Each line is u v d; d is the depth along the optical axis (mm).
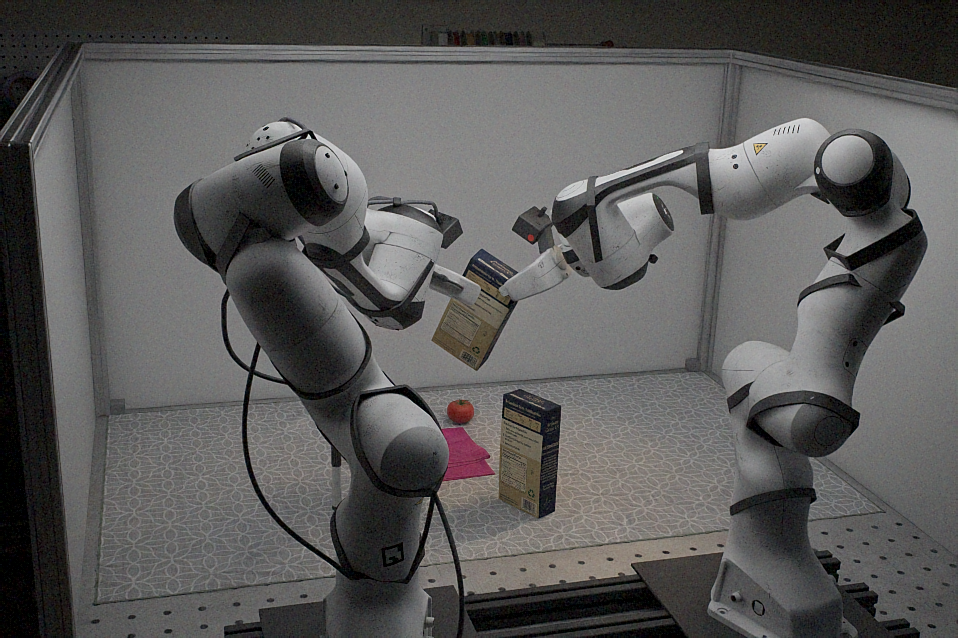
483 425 2437
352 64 2366
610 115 2559
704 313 2761
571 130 2544
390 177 2462
